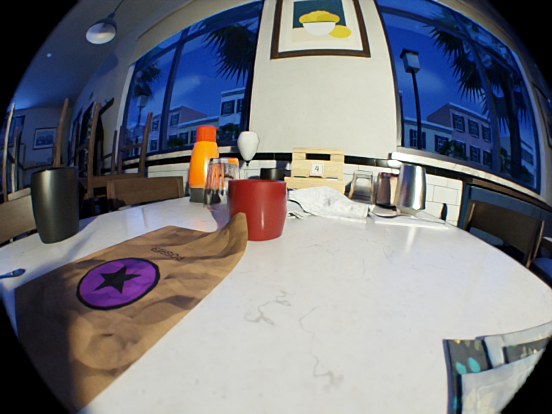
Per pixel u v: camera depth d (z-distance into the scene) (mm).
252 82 845
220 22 794
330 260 151
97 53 985
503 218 286
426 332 61
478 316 54
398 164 686
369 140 703
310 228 245
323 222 279
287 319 82
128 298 73
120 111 1166
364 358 55
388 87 620
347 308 90
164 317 68
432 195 660
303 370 53
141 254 128
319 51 644
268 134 819
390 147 682
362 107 680
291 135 792
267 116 803
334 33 603
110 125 1225
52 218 89
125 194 530
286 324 79
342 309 90
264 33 701
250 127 836
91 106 1454
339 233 227
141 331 55
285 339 69
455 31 358
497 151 505
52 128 1563
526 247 155
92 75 1430
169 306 77
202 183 393
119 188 498
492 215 344
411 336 61
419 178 349
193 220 253
